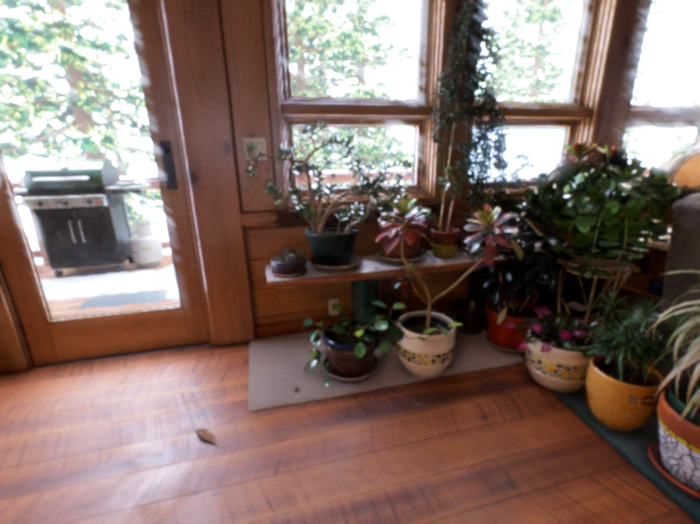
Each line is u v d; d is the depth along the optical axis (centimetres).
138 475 125.0
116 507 113.5
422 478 121.6
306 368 185.0
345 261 187.9
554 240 163.6
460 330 220.2
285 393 165.3
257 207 194.9
